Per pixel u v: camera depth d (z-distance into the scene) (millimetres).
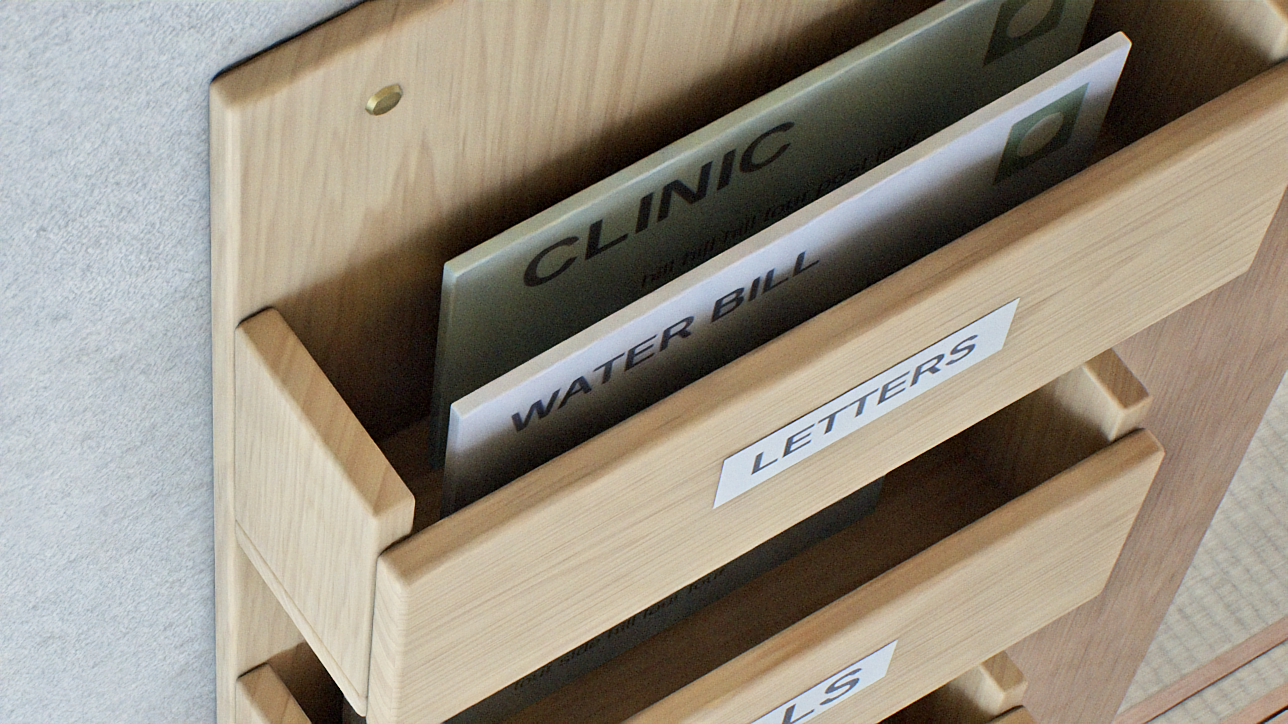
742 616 1247
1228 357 1402
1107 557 1232
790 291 980
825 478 1023
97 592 1052
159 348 955
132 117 857
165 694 1137
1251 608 2606
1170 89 1048
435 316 999
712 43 960
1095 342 1056
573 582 982
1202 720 2566
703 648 1242
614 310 1015
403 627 942
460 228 966
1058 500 1168
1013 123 975
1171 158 980
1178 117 1051
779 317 990
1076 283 1009
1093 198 974
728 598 1251
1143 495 1199
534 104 933
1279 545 2629
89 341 932
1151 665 2586
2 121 828
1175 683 2578
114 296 920
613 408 976
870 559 1257
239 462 996
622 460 938
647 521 975
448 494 964
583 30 916
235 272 919
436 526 929
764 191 1007
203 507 1045
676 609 1235
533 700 1230
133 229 899
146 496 1020
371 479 917
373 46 867
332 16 870
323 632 1004
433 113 908
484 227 973
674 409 944
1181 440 1453
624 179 958
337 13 870
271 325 938
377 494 916
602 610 1010
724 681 1139
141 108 856
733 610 1249
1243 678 2581
